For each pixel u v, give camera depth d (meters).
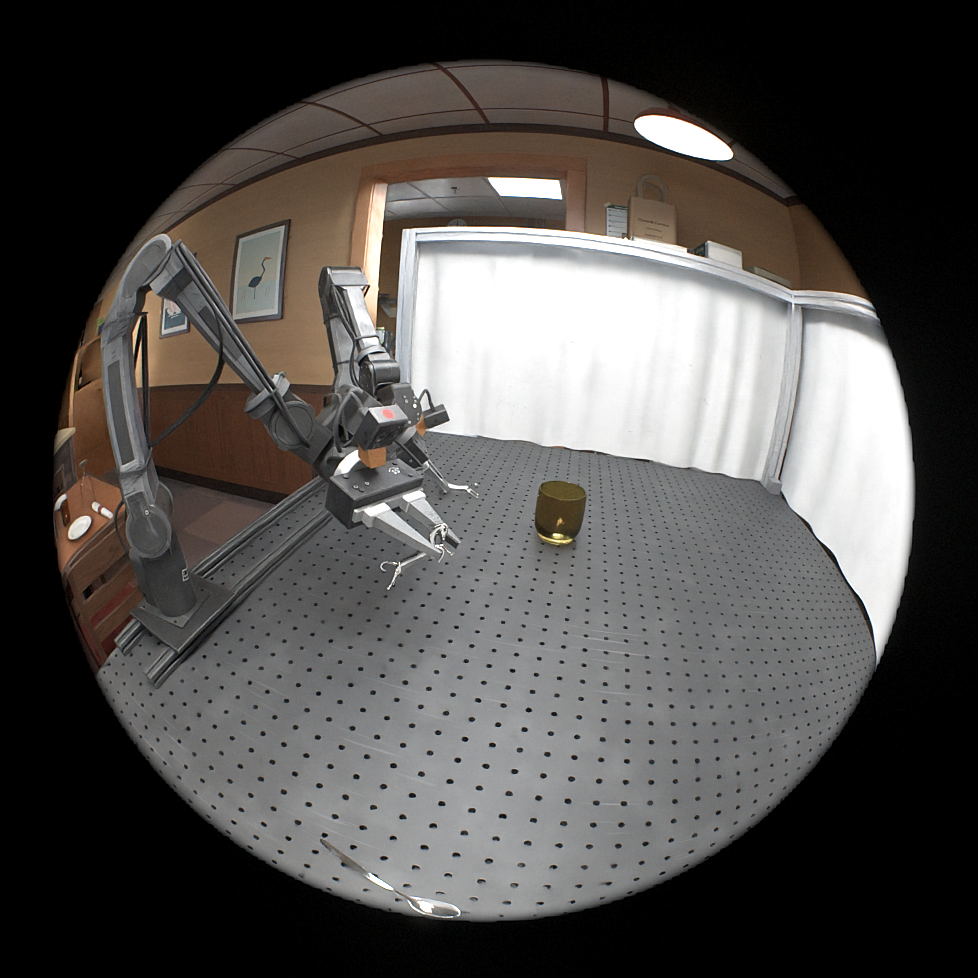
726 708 0.352
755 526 0.770
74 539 0.707
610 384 1.066
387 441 0.441
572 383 1.090
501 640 0.466
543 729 0.350
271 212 1.880
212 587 0.447
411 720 0.351
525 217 3.743
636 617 0.509
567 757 0.318
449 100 1.156
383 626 0.471
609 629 0.488
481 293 1.043
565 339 1.043
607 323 1.005
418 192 2.900
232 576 0.515
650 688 0.397
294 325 2.154
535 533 0.703
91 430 2.538
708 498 0.894
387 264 4.248
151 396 2.650
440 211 3.650
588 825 0.245
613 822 0.244
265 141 1.181
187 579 0.392
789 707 0.326
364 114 1.218
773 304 0.845
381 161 1.667
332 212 1.839
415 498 0.461
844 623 0.442
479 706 0.374
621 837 0.226
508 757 0.319
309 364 2.230
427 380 1.172
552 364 1.063
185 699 0.302
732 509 0.845
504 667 0.426
